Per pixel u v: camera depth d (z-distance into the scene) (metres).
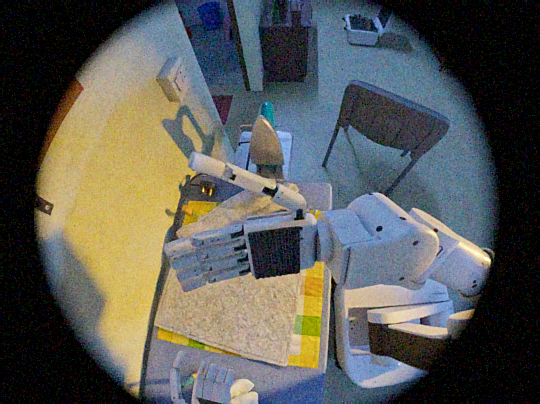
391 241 0.190
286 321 0.500
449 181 1.420
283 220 0.226
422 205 1.376
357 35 2.039
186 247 0.215
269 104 0.542
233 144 1.741
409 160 1.520
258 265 0.241
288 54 1.708
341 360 0.831
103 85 0.346
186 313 0.529
